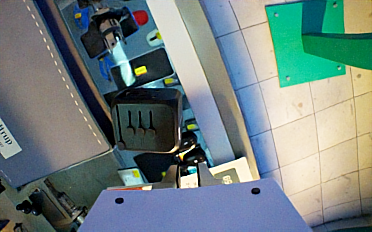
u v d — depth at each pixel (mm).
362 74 1089
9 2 203
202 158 270
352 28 1010
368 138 1225
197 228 108
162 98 218
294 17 1024
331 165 1322
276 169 1366
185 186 295
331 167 1328
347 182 1361
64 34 242
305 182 1388
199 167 205
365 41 576
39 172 288
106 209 130
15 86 240
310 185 1394
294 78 1140
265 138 1296
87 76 259
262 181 148
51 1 228
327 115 1203
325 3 974
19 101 247
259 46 1117
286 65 1121
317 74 1114
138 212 127
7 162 291
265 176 1392
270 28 1064
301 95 1181
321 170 1343
